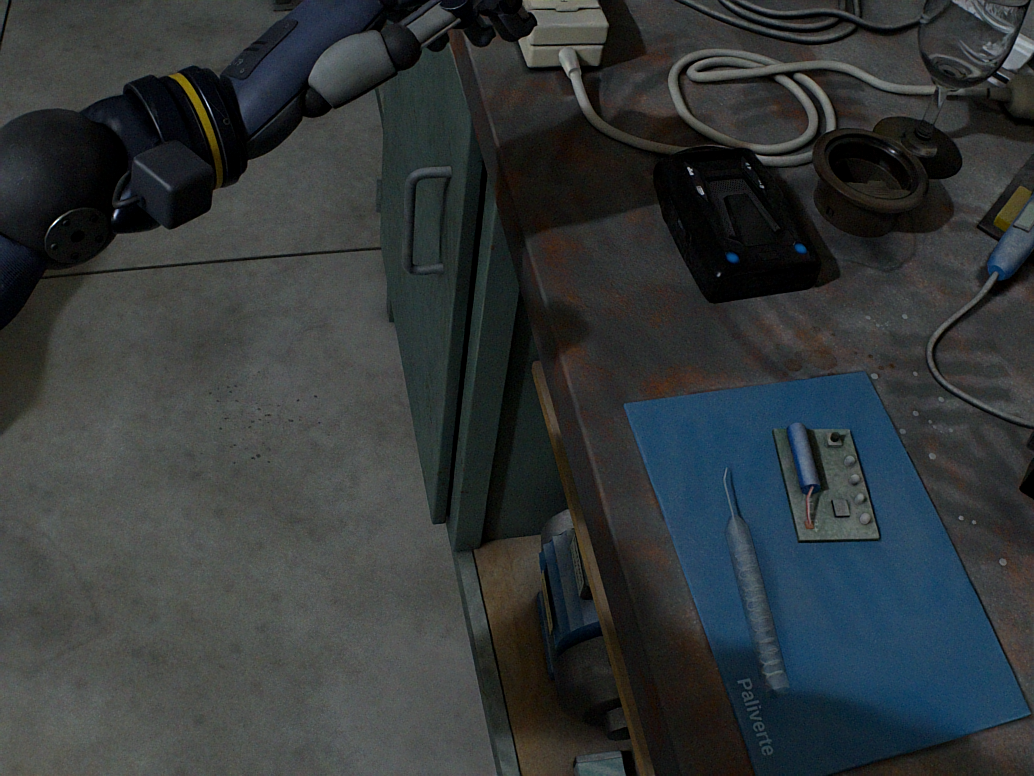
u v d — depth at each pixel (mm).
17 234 463
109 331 1710
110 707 1336
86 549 1471
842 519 568
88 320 1720
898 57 861
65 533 1482
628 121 765
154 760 1301
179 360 1689
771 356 642
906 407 628
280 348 1723
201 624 1423
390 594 1481
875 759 489
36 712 1318
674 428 598
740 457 590
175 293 1772
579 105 770
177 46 2187
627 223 699
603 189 717
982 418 629
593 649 1126
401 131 1289
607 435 595
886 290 687
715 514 566
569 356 626
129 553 1475
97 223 478
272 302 1780
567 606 1177
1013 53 869
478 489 1232
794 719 499
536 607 1294
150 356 1688
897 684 514
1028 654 533
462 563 1322
